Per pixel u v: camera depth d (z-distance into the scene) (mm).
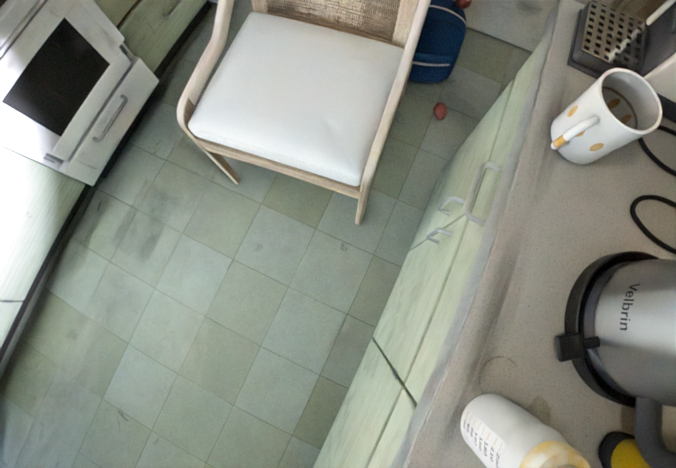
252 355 1171
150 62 1276
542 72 409
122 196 1315
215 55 855
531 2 1232
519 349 329
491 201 478
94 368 1154
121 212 1299
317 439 1102
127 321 1197
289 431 1108
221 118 817
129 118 1248
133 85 1194
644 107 308
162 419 1114
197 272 1242
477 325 335
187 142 1368
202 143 927
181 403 1129
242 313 1206
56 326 1190
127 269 1244
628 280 283
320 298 1218
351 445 638
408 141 1360
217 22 826
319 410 1126
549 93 400
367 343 1180
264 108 807
